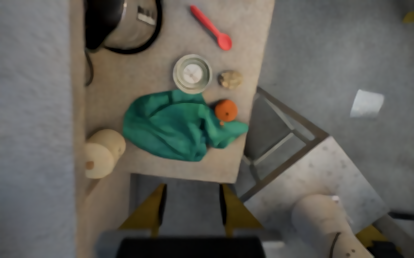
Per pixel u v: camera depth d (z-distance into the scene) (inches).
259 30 22.89
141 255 3.69
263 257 3.76
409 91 63.61
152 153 25.52
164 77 23.77
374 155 69.42
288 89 61.37
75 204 8.97
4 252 9.42
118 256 3.65
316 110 63.73
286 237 31.45
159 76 23.71
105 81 23.55
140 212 5.67
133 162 26.59
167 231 73.71
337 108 63.92
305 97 62.35
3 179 8.40
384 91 63.17
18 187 8.54
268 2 22.14
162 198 6.55
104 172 22.06
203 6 21.91
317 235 25.35
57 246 9.49
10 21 6.82
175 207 71.01
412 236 66.01
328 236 24.28
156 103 24.48
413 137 68.27
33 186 8.56
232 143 26.59
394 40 58.98
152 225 5.24
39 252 9.53
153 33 21.36
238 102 25.09
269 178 29.31
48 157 8.24
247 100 25.08
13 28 6.88
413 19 55.26
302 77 60.57
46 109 7.70
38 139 8.00
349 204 30.32
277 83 60.68
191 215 72.31
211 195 70.42
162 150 25.74
